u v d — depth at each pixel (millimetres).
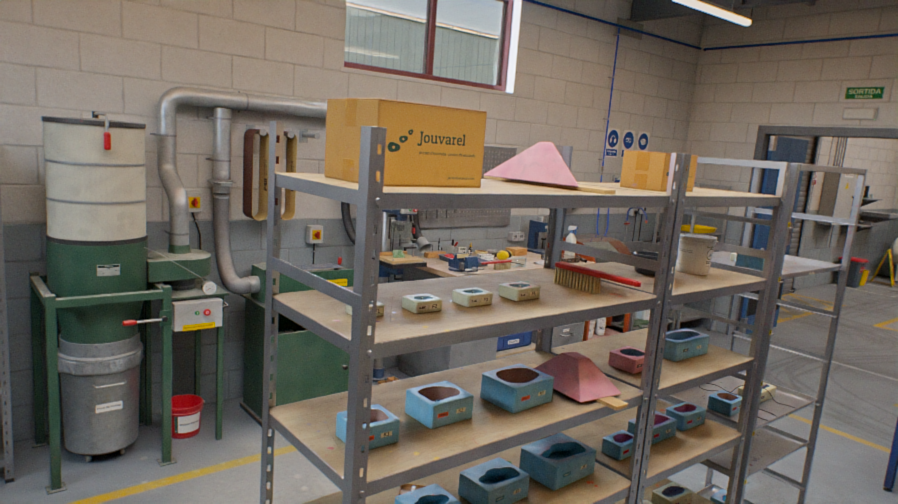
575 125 5866
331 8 4178
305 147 4242
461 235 5246
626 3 5994
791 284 9282
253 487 3228
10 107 3218
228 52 3823
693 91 6960
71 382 3208
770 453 2772
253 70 3935
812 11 5996
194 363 3925
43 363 3519
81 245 3039
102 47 3417
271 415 1600
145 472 3295
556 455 2093
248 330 4011
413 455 1445
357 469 1292
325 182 1336
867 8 5657
